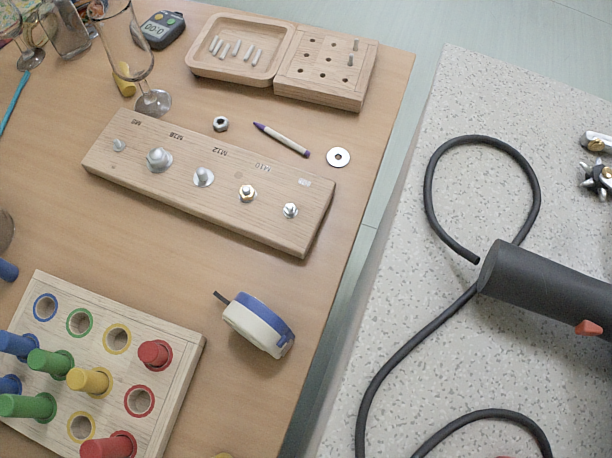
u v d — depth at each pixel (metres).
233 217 0.488
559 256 0.326
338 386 0.305
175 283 0.483
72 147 0.558
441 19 1.698
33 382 0.409
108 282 0.483
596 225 0.337
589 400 0.281
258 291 0.480
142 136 0.533
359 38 0.594
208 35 0.606
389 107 0.581
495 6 1.749
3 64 0.632
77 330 0.449
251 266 0.491
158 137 0.532
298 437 1.084
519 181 0.353
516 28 1.693
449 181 0.352
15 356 0.419
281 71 0.568
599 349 0.296
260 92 0.591
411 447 0.273
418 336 0.296
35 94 0.600
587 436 0.271
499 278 0.275
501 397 0.285
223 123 0.570
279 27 0.607
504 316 0.308
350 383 0.290
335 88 0.556
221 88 0.595
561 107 0.386
